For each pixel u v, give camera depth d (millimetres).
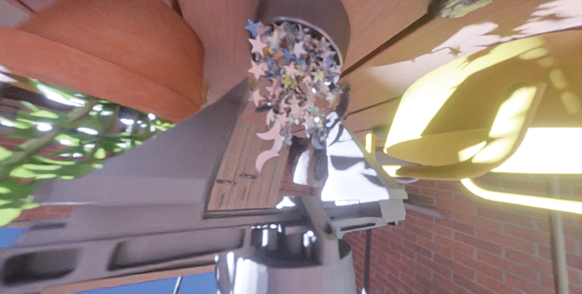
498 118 69
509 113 65
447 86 107
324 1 84
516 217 880
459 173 77
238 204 1552
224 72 196
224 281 92
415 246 1249
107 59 88
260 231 136
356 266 1645
